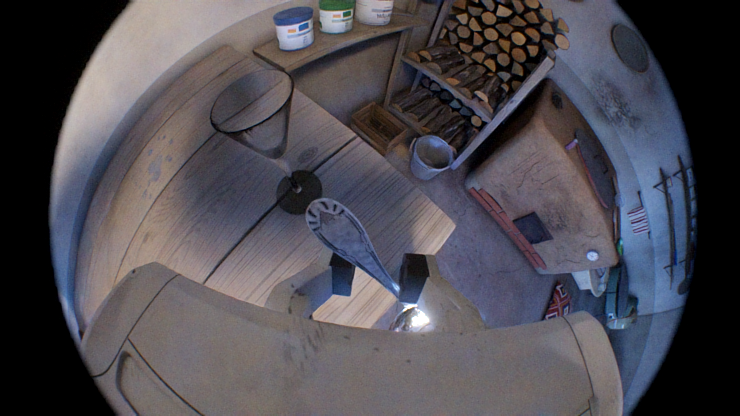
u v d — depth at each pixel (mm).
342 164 249
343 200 237
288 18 296
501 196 1044
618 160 697
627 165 623
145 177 200
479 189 1162
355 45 707
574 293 1179
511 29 573
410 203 247
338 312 203
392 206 243
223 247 202
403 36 745
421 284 80
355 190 242
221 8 202
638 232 649
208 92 260
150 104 238
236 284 194
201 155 226
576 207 646
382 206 241
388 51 896
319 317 199
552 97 721
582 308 1153
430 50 786
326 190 237
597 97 602
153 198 196
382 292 215
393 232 234
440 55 815
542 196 800
